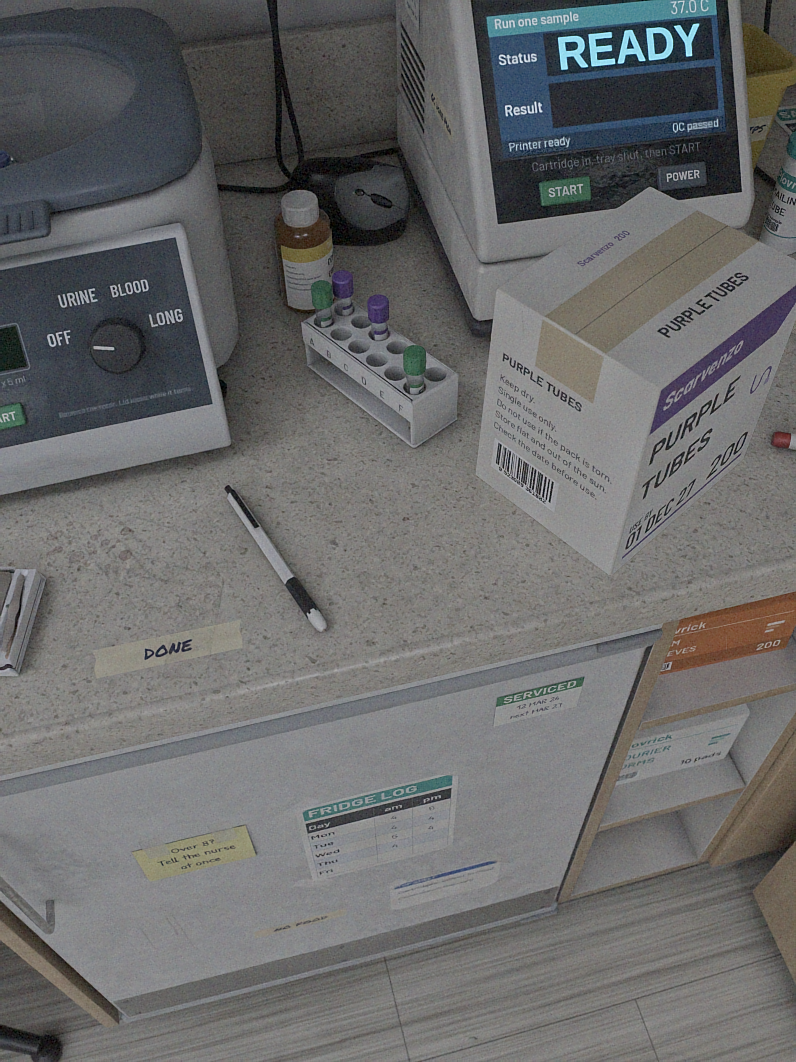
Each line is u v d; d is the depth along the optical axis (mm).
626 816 1121
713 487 708
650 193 644
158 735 622
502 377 629
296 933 1106
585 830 1113
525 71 699
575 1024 1304
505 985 1338
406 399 705
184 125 658
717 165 738
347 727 748
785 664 949
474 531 687
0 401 655
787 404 762
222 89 939
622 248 606
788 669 945
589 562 667
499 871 1114
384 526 691
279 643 631
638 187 732
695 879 1426
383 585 659
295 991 1339
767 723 1060
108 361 646
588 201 728
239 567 671
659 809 1126
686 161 733
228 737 712
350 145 1022
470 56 692
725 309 565
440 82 753
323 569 668
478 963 1358
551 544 678
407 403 705
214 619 644
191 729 626
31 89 695
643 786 1144
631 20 703
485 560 670
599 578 659
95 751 618
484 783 901
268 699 621
